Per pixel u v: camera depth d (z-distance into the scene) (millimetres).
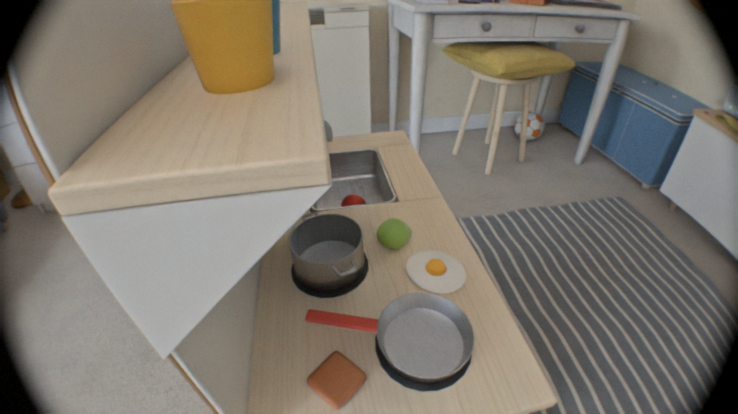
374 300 402
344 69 1549
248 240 132
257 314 389
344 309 393
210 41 154
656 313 952
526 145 1854
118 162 118
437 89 1852
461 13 1167
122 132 140
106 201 111
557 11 1167
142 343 928
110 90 150
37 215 1439
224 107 157
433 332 361
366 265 445
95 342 922
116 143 131
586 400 769
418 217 525
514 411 296
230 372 274
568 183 1546
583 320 953
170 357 190
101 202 110
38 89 101
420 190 585
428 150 1827
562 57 1320
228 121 143
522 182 1559
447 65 1779
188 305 148
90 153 125
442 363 332
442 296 405
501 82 1380
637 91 1440
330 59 1512
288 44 269
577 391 789
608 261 1138
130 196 111
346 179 741
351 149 713
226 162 114
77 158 124
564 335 920
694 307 952
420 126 1401
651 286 1035
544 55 1297
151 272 133
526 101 1520
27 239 1298
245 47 161
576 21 1236
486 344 352
